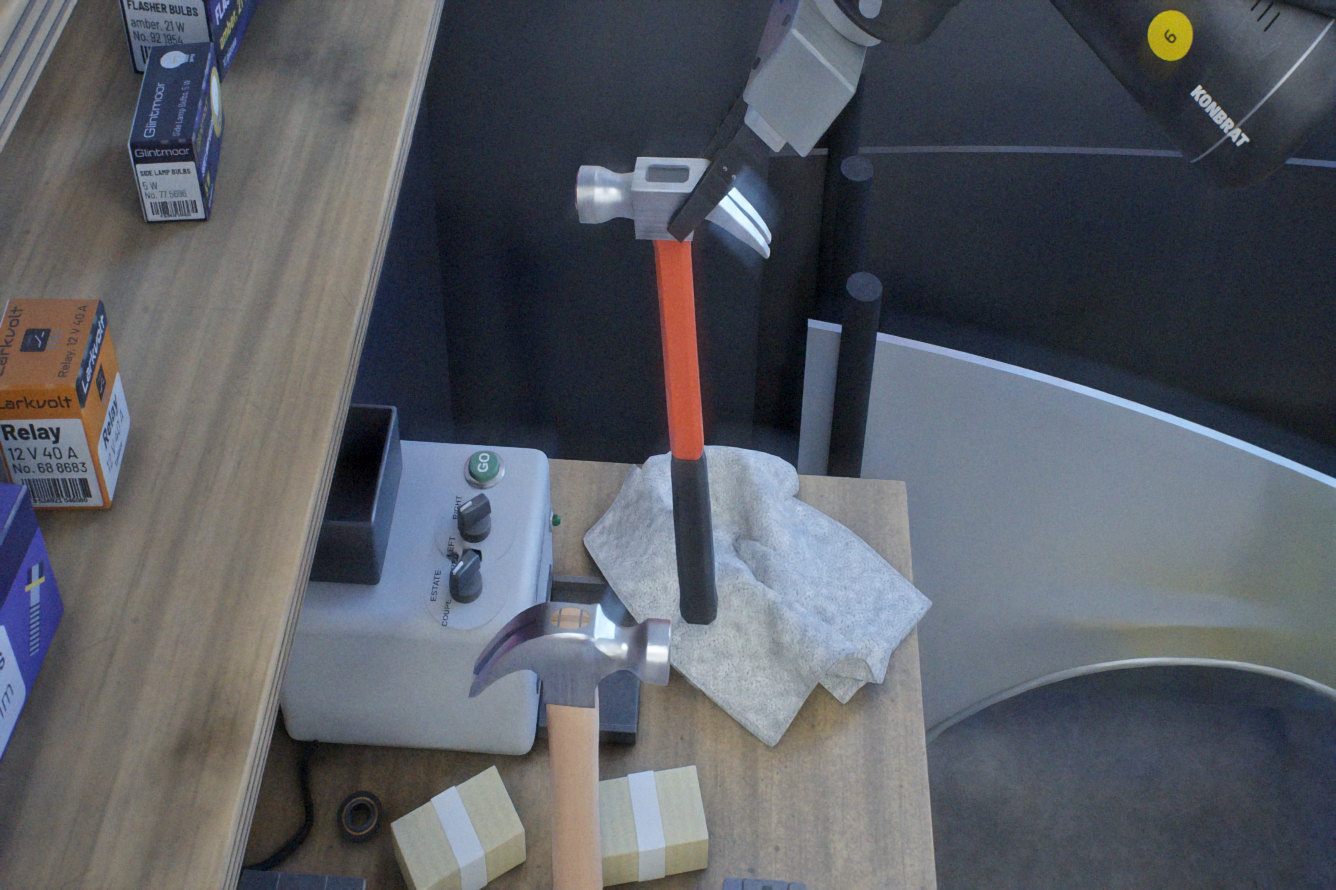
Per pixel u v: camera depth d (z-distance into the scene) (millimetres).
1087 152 1666
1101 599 1600
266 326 725
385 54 865
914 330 1796
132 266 749
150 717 589
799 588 1233
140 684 598
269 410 691
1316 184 1668
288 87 843
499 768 1169
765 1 2023
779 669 1209
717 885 1113
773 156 1694
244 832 575
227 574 633
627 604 1231
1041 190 1688
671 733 1192
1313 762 2316
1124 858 2208
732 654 1212
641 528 1262
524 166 2187
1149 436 1487
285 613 623
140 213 774
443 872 1078
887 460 1524
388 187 793
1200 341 1778
